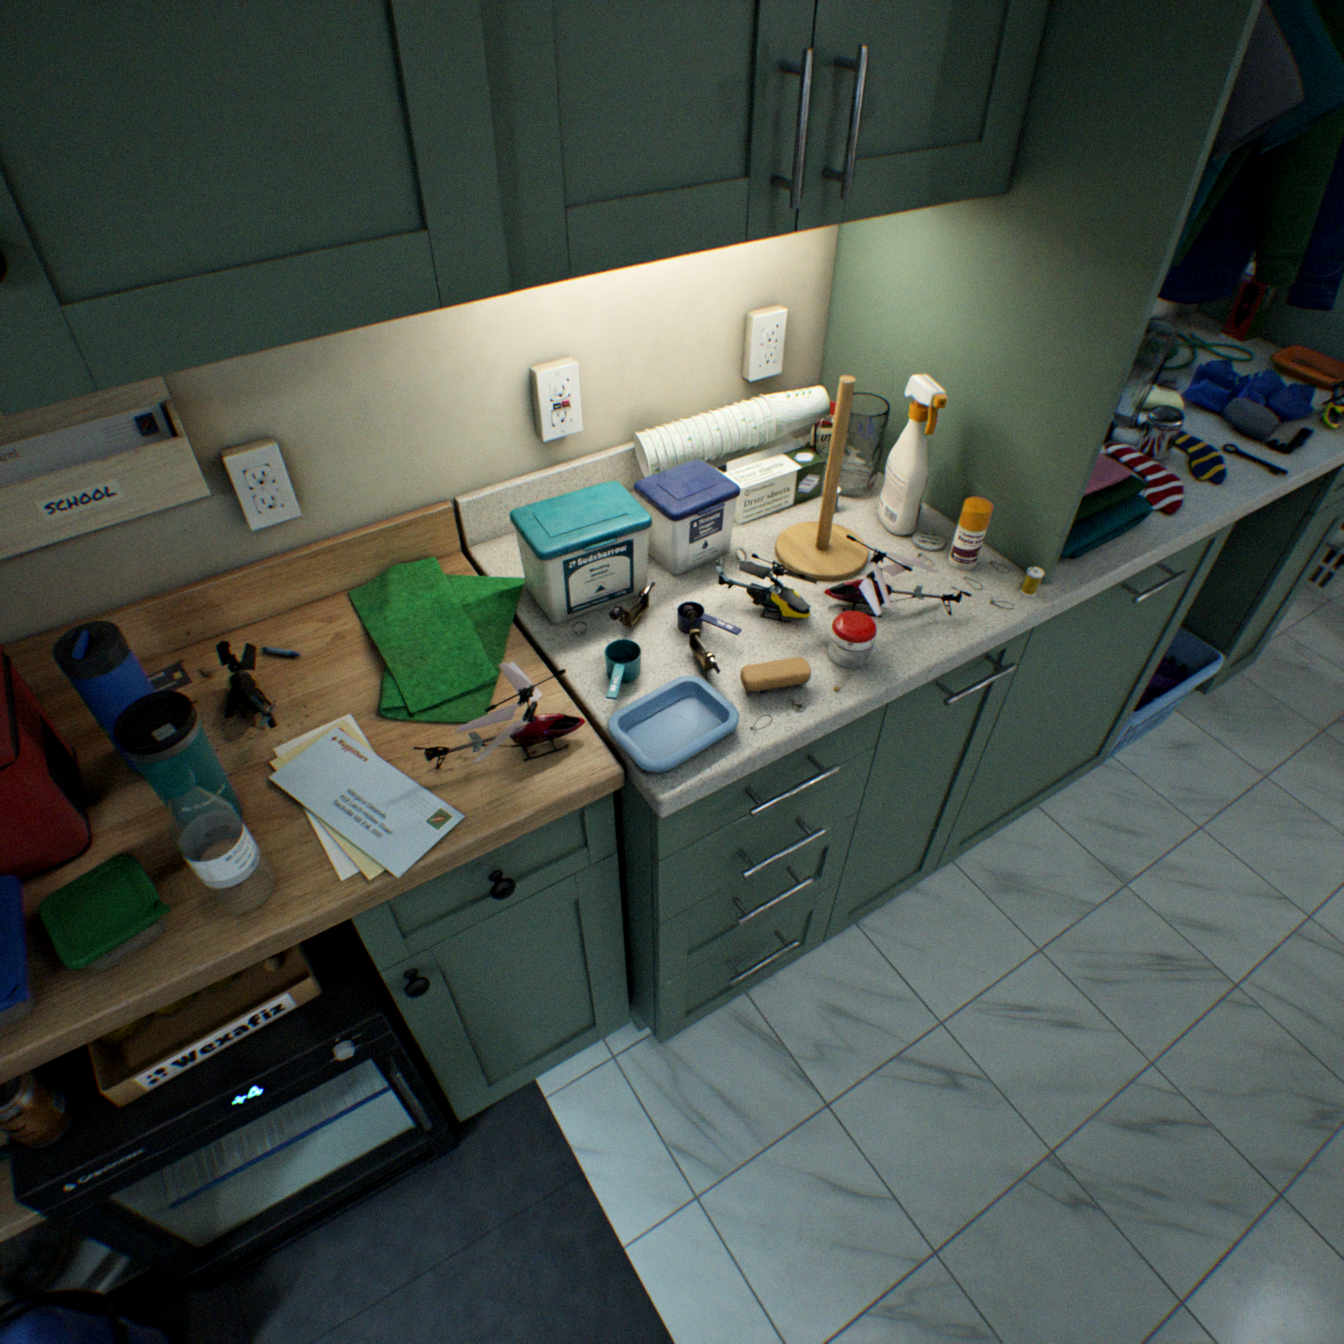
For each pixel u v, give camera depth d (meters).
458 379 1.227
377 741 1.102
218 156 0.614
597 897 1.285
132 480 0.991
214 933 0.905
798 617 1.265
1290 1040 1.723
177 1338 1.349
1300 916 1.931
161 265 0.637
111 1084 1.038
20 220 0.565
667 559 1.337
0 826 0.887
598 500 1.247
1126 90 0.947
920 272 1.313
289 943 0.928
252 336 0.698
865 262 1.402
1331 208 1.183
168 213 0.619
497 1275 1.433
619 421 1.428
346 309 0.726
